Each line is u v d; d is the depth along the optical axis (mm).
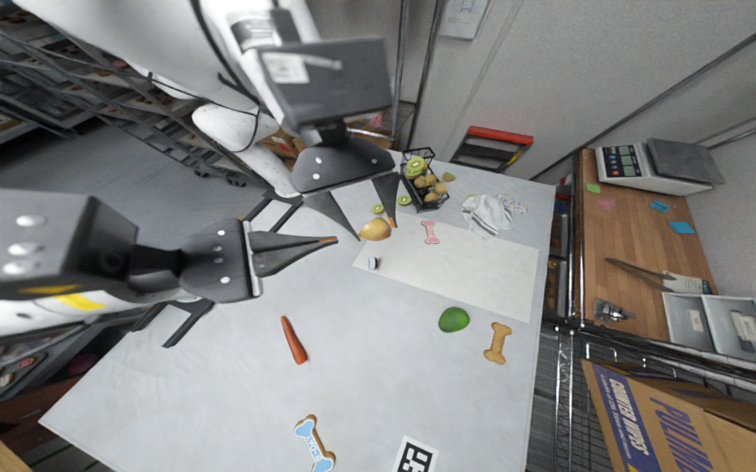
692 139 721
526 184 662
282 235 183
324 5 665
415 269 515
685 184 598
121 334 1036
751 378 413
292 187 569
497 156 992
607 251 565
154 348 427
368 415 373
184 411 376
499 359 407
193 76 124
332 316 459
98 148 2005
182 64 114
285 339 435
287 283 497
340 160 160
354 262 524
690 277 527
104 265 84
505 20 571
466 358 418
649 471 342
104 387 394
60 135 1999
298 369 408
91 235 81
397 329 445
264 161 437
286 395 388
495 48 638
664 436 332
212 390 391
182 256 142
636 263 547
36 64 842
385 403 382
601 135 723
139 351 424
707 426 292
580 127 799
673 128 705
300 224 583
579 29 545
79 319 117
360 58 76
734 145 630
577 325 481
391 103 93
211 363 413
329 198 176
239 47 108
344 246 548
